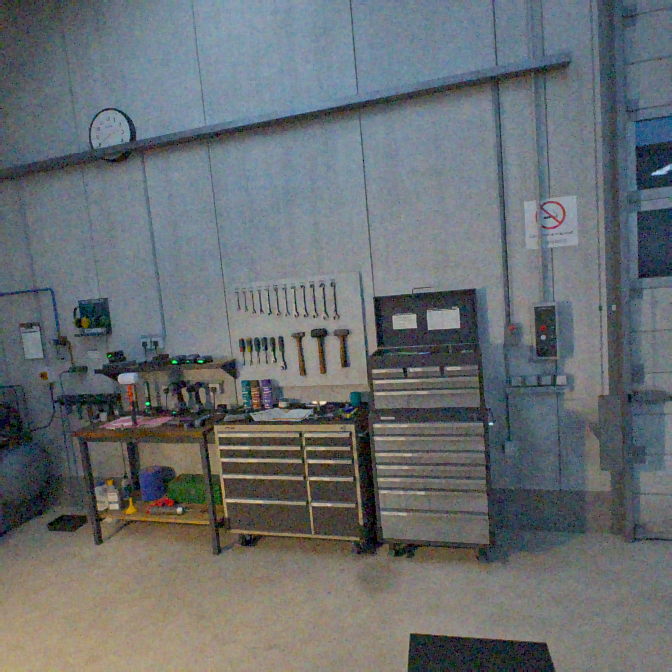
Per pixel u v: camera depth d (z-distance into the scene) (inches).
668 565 103.31
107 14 135.50
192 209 136.38
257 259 133.02
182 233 138.26
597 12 103.71
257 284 132.75
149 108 135.83
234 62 127.30
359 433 113.78
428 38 113.64
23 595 113.85
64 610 106.76
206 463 121.49
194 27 129.16
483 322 118.93
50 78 143.40
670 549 108.95
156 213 139.69
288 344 132.63
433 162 117.09
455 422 104.18
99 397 153.69
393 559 115.46
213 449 145.15
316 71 121.79
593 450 115.92
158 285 141.76
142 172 138.18
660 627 86.00
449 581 105.06
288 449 115.22
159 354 141.19
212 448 145.20
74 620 102.98
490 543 105.93
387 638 89.75
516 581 102.90
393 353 120.21
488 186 114.44
